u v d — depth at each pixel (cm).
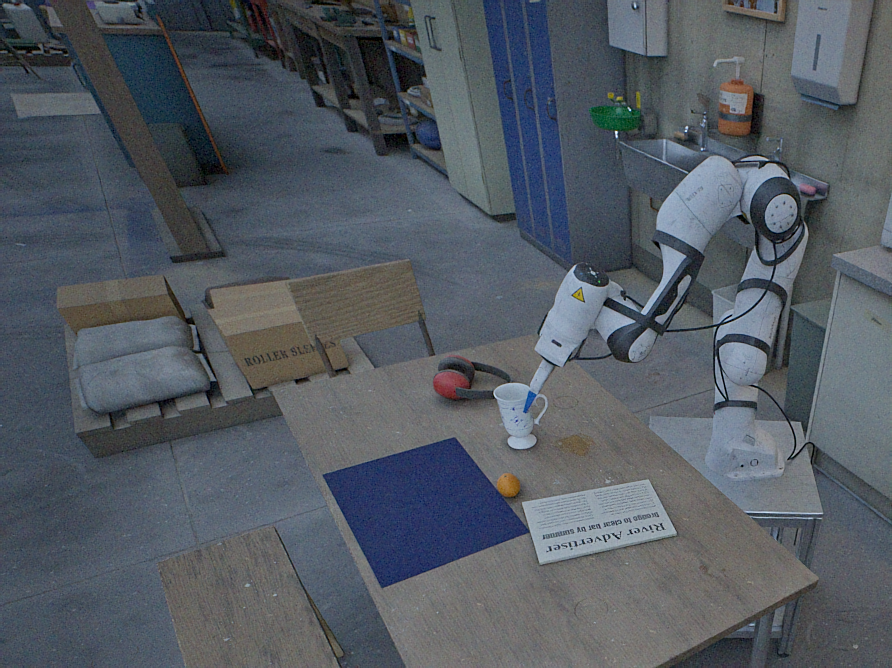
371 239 434.5
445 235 451.2
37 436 254.6
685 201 118.3
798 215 120.4
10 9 739.9
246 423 272.1
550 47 330.7
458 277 400.5
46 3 481.1
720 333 148.1
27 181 461.0
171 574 150.5
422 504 132.5
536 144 384.5
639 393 316.5
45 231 399.8
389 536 125.0
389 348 328.6
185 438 261.4
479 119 431.2
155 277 297.7
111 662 183.9
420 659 105.1
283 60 836.5
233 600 146.5
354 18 523.9
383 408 157.0
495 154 449.6
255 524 229.0
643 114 338.8
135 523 224.5
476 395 159.9
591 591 119.0
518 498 136.6
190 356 266.3
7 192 442.3
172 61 456.1
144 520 225.9
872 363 224.6
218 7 1006.0
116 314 281.2
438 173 558.0
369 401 158.7
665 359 344.4
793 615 190.3
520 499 136.4
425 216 476.6
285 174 521.2
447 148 486.6
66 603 197.5
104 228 410.6
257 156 550.7
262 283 297.8
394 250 423.7
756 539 133.3
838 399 245.5
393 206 486.4
